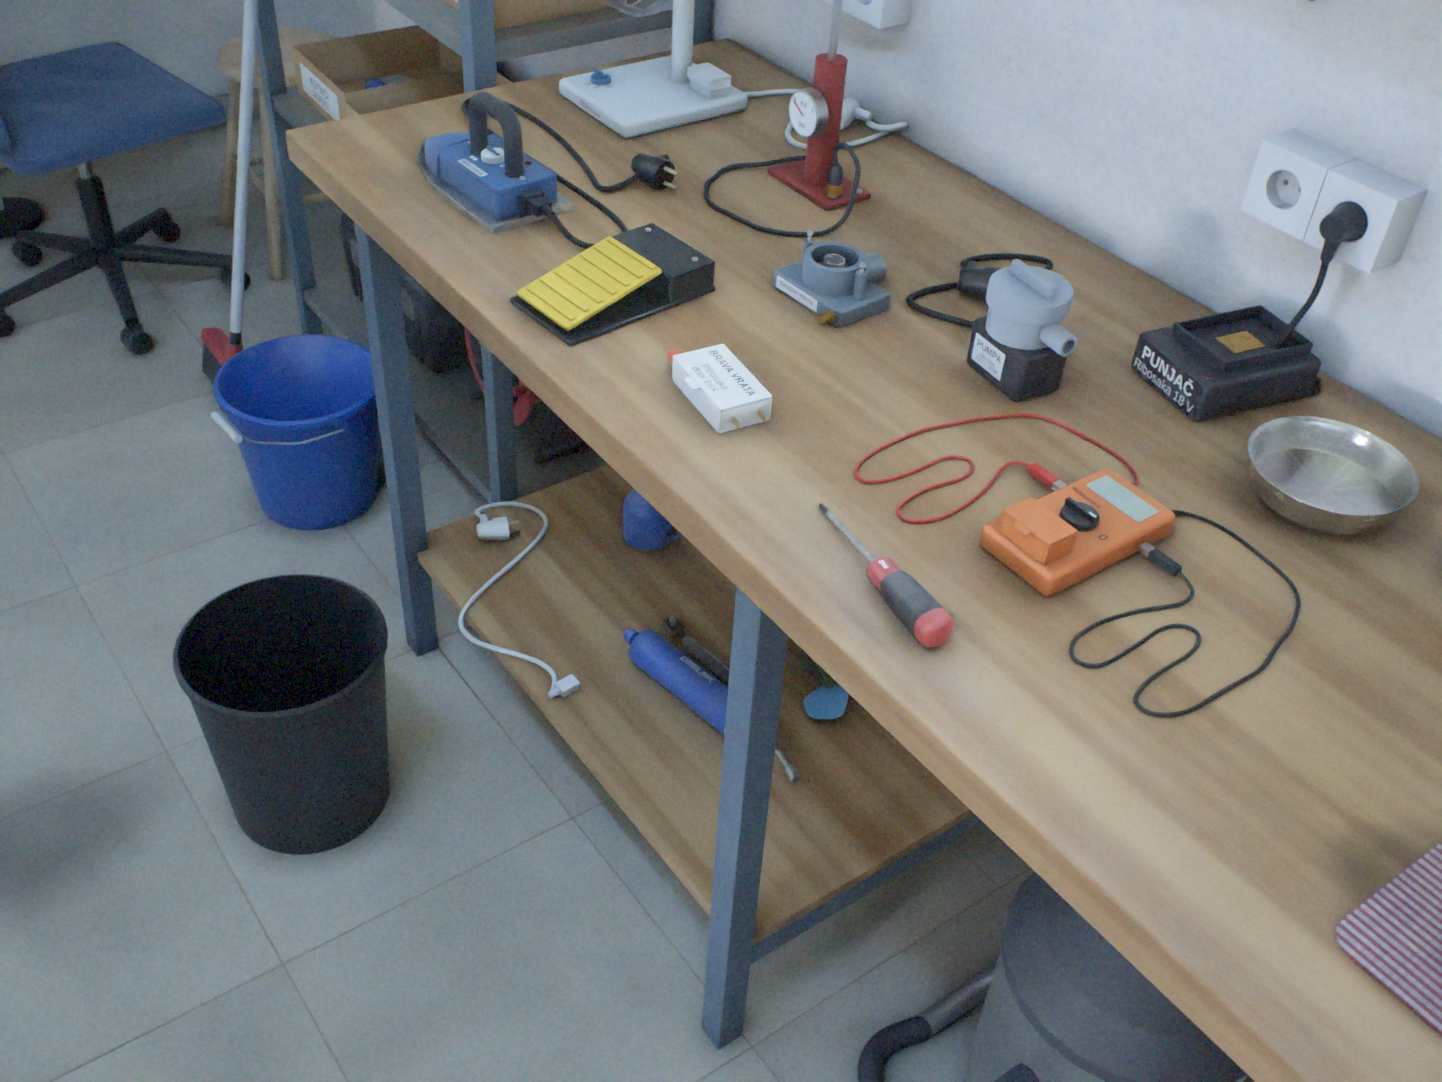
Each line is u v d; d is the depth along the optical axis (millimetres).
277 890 1973
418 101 2538
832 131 1682
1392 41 1301
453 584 2158
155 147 3730
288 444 2396
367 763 1975
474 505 2654
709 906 1734
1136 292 1584
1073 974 1514
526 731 2227
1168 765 1039
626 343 1441
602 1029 1838
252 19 2459
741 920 1658
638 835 2083
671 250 1520
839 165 1682
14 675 2256
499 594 2146
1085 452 1339
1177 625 1153
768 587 1177
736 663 1404
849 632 1129
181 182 3586
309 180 3635
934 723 1058
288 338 2577
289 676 2102
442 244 1578
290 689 2116
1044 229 1690
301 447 2422
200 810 2072
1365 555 1243
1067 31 1601
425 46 2789
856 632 1129
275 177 3142
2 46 3445
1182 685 1104
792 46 2007
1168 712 1076
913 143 1859
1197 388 1368
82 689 2242
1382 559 1240
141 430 2774
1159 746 1053
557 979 1891
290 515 2544
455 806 2105
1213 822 999
